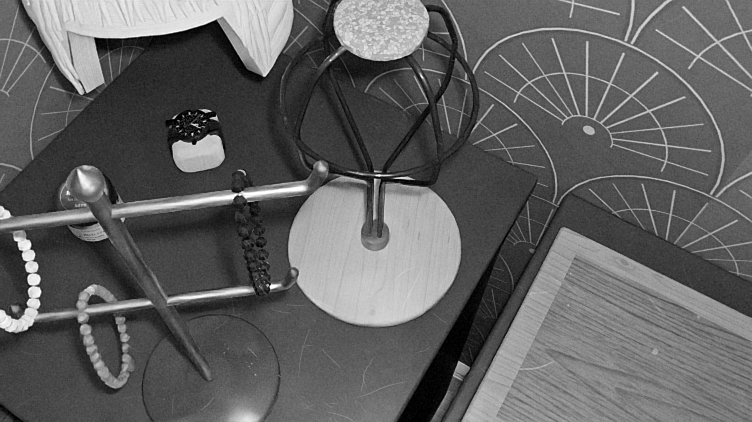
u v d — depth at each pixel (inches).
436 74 29.58
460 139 18.88
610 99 25.35
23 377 25.11
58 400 24.72
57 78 30.12
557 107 27.17
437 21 27.10
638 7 21.74
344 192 28.47
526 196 29.23
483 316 45.64
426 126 30.91
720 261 28.83
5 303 26.53
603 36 23.35
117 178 29.39
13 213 28.49
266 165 29.80
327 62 17.12
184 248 27.80
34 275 17.47
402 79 31.10
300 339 26.00
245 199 14.41
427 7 17.97
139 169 29.63
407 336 26.11
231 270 27.35
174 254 27.67
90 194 13.36
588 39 23.80
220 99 31.53
